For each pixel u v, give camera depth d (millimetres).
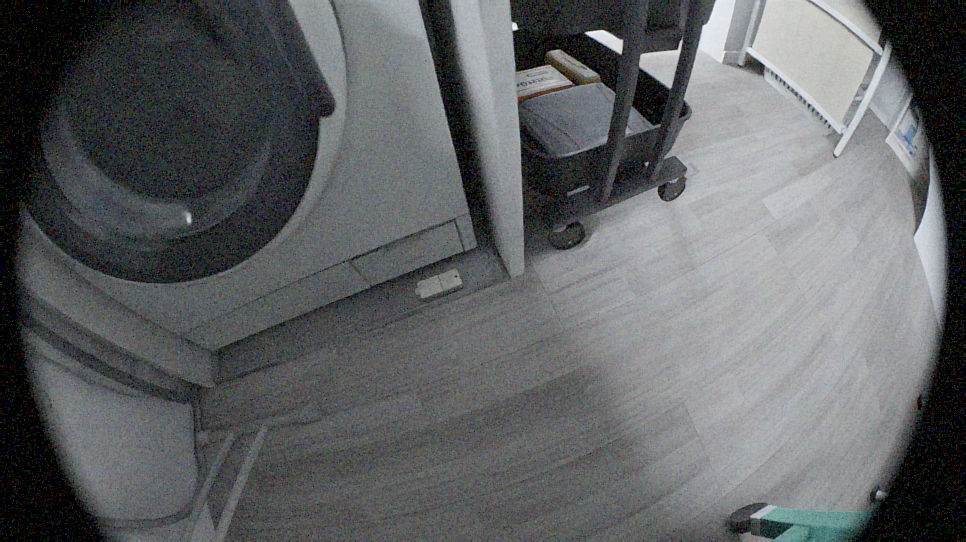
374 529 396
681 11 268
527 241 611
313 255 440
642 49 294
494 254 581
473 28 228
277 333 576
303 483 437
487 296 569
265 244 332
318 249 434
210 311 438
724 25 775
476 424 470
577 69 605
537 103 549
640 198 629
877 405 297
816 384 384
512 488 416
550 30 273
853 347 386
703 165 656
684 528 335
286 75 200
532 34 653
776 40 636
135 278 262
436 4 297
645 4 226
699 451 393
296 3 156
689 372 458
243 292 438
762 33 677
